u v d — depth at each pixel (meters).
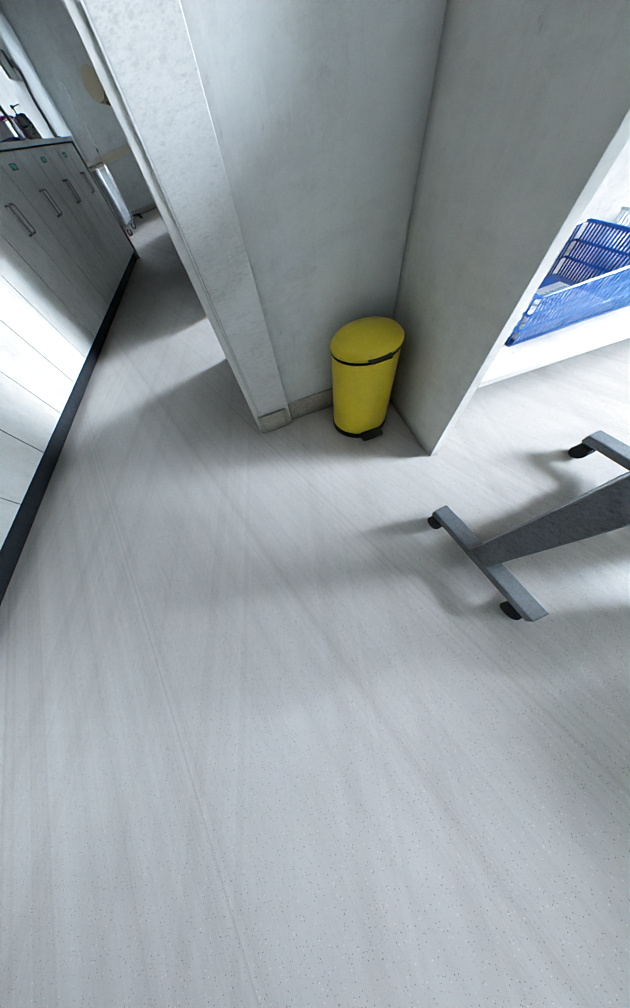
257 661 0.694
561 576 0.630
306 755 0.575
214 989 0.449
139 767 0.637
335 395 0.891
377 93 0.467
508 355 0.625
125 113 0.415
